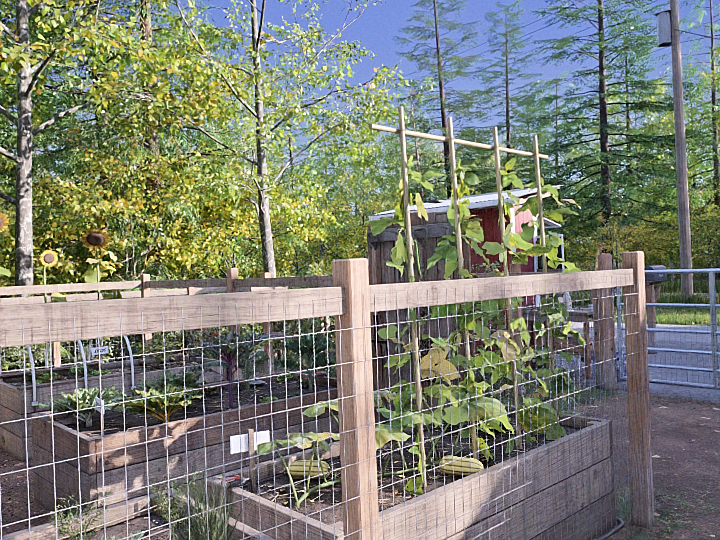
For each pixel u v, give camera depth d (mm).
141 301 1503
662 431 5157
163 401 3798
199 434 3810
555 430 3298
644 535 3229
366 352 1967
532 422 3044
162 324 1537
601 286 3089
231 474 2714
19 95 10999
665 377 7471
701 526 3317
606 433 3328
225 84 13122
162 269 14749
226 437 3935
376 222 2746
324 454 3066
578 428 3477
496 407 2677
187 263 12982
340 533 2061
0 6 12197
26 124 11019
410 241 2673
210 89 12148
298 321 9301
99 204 11847
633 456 3361
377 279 4712
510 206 3104
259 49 13765
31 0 12526
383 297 2058
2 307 1301
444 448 3170
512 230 8202
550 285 2766
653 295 9343
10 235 13300
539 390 3427
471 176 2872
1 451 5297
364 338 1963
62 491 3689
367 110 14164
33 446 4070
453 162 2916
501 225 3153
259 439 2678
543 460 2903
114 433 3731
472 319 2738
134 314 1490
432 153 49396
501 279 2515
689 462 4355
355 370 1933
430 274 4334
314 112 14770
